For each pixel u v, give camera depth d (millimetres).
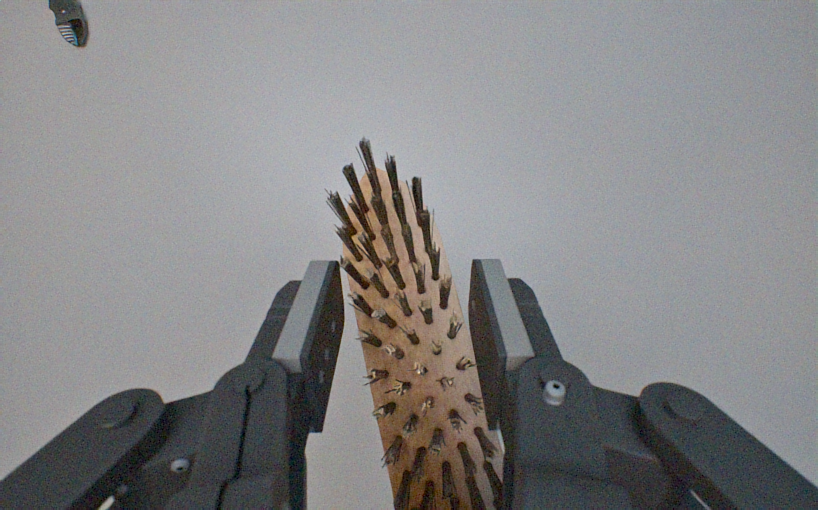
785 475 55
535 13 361
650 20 360
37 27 368
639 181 364
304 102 367
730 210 364
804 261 364
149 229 373
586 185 365
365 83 365
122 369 377
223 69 367
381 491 377
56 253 375
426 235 120
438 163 366
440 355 127
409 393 125
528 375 70
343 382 374
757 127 361
